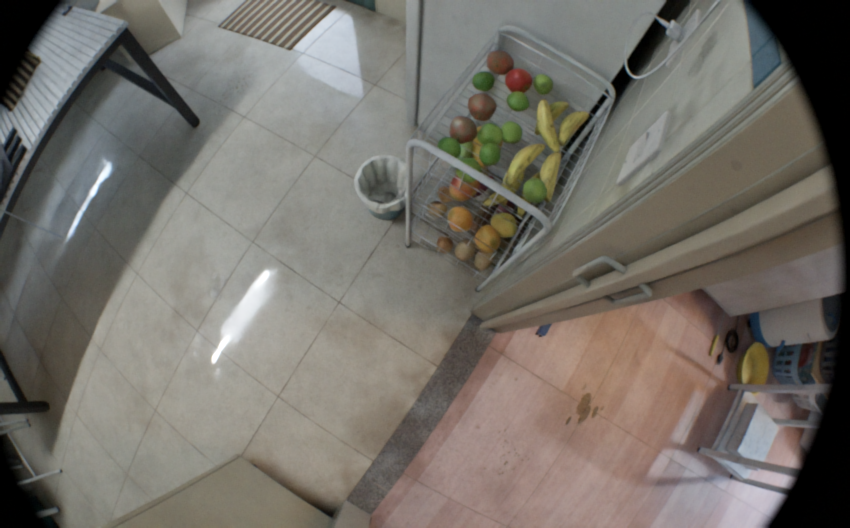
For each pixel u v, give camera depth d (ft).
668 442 4.768
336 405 4.934
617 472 4.717
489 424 4.887
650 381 4.949
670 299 5.158
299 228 5.336
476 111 2.840
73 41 3.019
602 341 5.063
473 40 3.200
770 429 3.934
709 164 0.818
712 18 1.078
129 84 5.912
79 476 4.575
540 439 4.841
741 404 4.357
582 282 1.936
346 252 5.277
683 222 1.104
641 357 5.014
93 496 4.521
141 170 5.539
